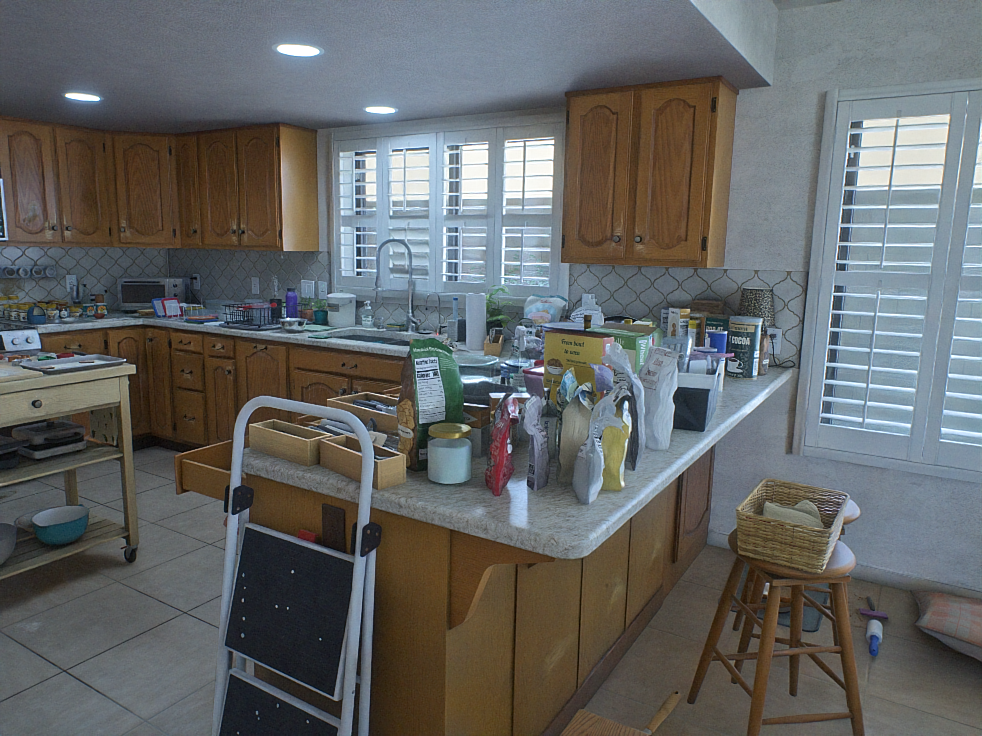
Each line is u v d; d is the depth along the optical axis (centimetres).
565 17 218.5
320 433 172.1
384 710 162.6
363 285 439.5
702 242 299.3
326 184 449.3
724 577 312.8
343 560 155.3
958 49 269.7
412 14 218.4
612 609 238.3
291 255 473.3
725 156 307.6
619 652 246.4
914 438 291.4
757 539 189.6
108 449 309.4
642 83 304.9
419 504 144.4
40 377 271.9
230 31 239.7
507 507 142.6
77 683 230.3
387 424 191.6
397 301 431.4
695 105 292.5
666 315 337.1
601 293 359.4
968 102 267.0
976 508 286.5
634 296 350.3
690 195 298.3
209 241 467.5
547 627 194.0
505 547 139.6
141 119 421.6
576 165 323.6
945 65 272.5
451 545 146.8
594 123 316.7
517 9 211.9
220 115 403.0
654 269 343.1
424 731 156.7
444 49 257.1
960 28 268.5
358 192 453.1
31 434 290.0
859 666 247.7
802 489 214.0
